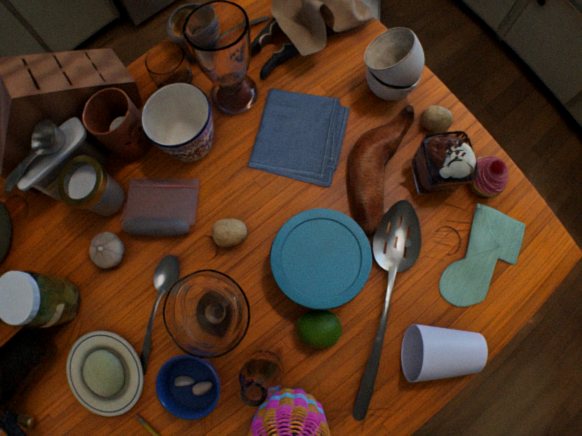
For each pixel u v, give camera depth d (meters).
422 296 0.590
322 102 0.642
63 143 0.505
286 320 0.580
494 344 0.576
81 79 0.507
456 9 1.599
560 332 1.334
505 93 1.519
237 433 0.546
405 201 0.603
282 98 0.640
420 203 0.617
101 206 0.552
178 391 0.551
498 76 1.534
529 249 0.606
